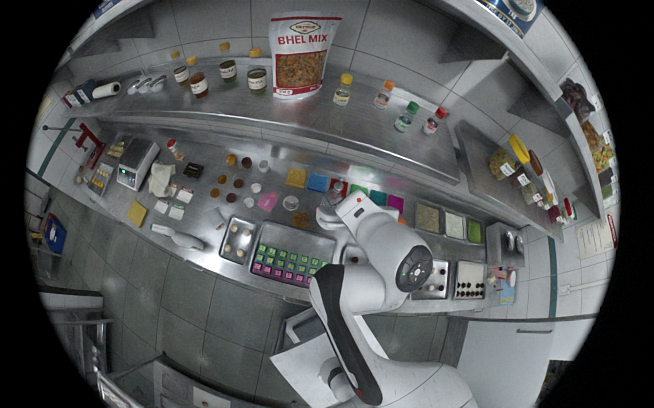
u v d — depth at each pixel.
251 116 0.369
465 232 0.877
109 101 0.357
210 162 0.858
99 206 0.970
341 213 0.354
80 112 0.317
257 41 0.389
